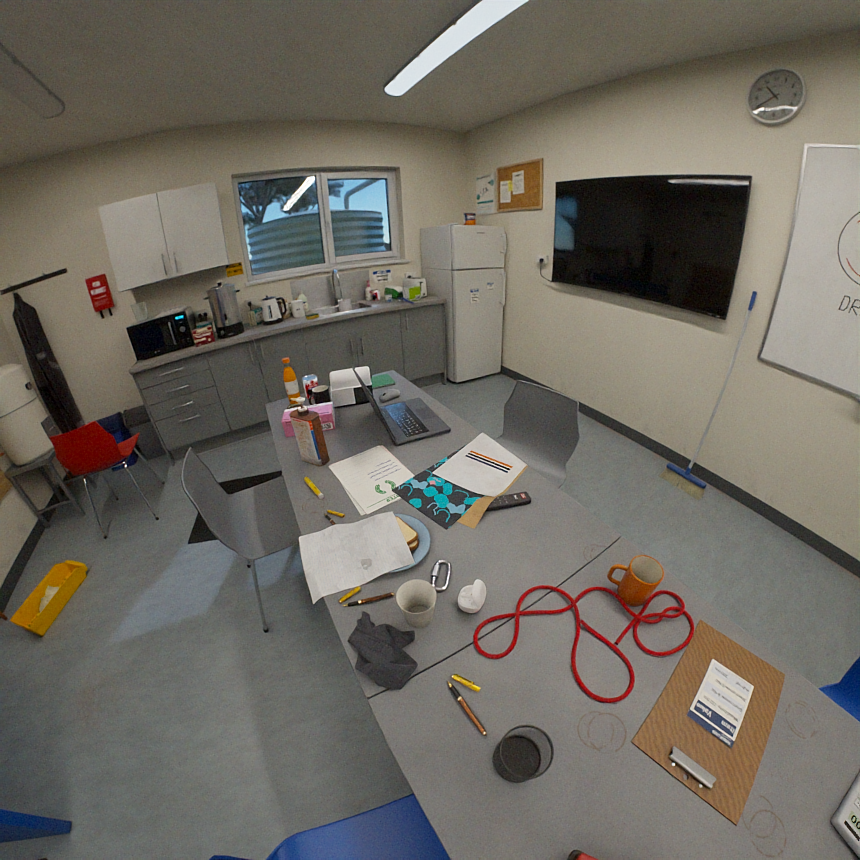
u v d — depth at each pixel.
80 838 0.458
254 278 2.738
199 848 0.547
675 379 2.013
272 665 1.161
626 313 2.200
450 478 1.075
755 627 1.066
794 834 0.200
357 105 2.050
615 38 1.057
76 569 1.357
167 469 2.401
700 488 1.819
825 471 1.231
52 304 1.789
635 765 0.368
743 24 0.687
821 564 1.225
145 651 1.124
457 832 0.322
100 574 1.458
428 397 1.604
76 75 0.788
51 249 1.622
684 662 0.500
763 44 0.750
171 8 0.666
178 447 2.404
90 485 2.202
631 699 0.467
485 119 2.469
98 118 1.198
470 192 3.163
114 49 0.751
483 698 0.513
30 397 1.510
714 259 1.464
